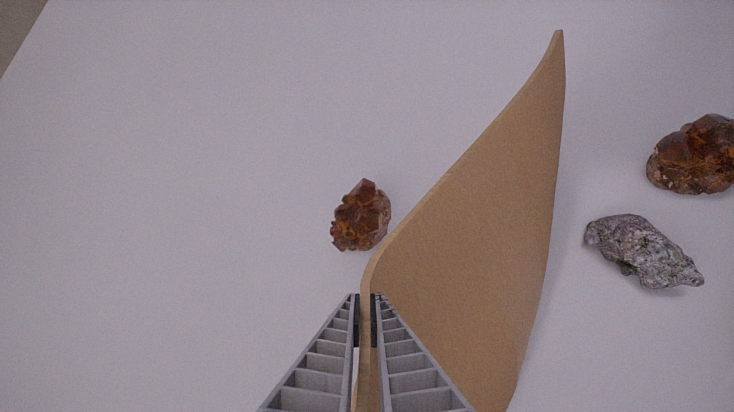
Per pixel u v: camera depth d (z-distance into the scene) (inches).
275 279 17.98
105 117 23.61
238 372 17.79
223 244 19.24
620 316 13.39
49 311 22.39
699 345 12.56
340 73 18.70
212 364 18.30
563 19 15.70
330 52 19.09
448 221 8.97
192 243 19.88
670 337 12.84
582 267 14.01
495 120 9.62
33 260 23.56
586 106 14.87
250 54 20.73
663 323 12.96
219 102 20.87
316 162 18.31
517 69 15.97
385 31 18.29
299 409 4.15
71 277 22.28
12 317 23.32
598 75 14.92
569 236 14.31
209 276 19.20
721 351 12.35
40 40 27.13
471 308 10.23
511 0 16.54
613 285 13.61
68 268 22.48
